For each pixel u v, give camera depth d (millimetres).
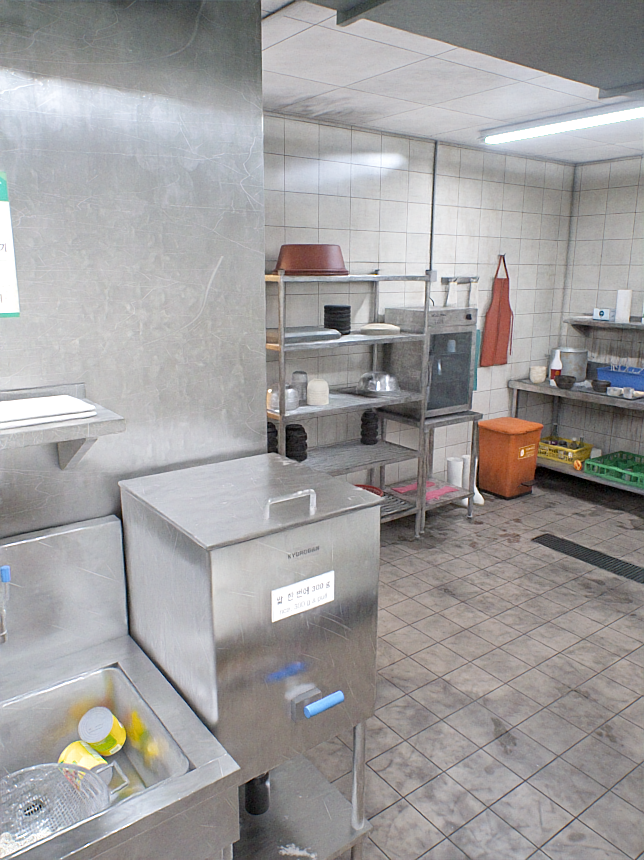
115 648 1607
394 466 4864
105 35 1421
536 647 3142
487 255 5041
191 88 1554
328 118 3876
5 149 1348
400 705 2718
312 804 1760
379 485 4808
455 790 2276
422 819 2156
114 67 1444
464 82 3110
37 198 1401
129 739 1509
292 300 4055
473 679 2893
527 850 2043
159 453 1681
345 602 1477
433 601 3570
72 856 1047
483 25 1663
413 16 1607
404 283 4584
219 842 1231
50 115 1386
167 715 1368
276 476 1634
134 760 1499
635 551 4222
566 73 2065
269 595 1342
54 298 1459
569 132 4225
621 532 4527
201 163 1604
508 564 4024
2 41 1310
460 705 2720
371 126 4086
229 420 1786
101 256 1503
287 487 1552
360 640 1530
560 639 3211
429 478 5022
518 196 5128
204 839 1208
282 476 1634
